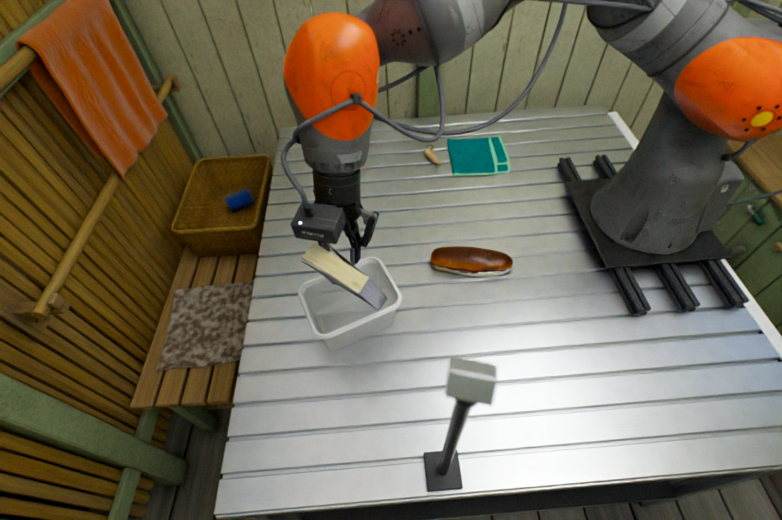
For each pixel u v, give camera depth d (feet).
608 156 3.913
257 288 3.107
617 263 2.981
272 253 3.318
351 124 1.793
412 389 2.601
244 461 2.353
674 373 2.579
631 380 2.561
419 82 4.586
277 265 3.238
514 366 2.647
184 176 5.065
